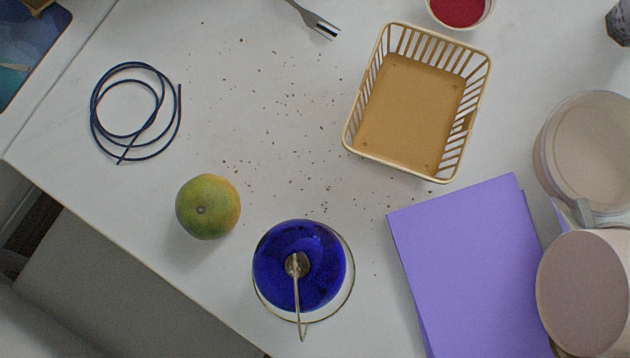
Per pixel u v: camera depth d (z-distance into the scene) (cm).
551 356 68.1
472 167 73.5
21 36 77.4
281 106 75.3
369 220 72.8
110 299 101.0
